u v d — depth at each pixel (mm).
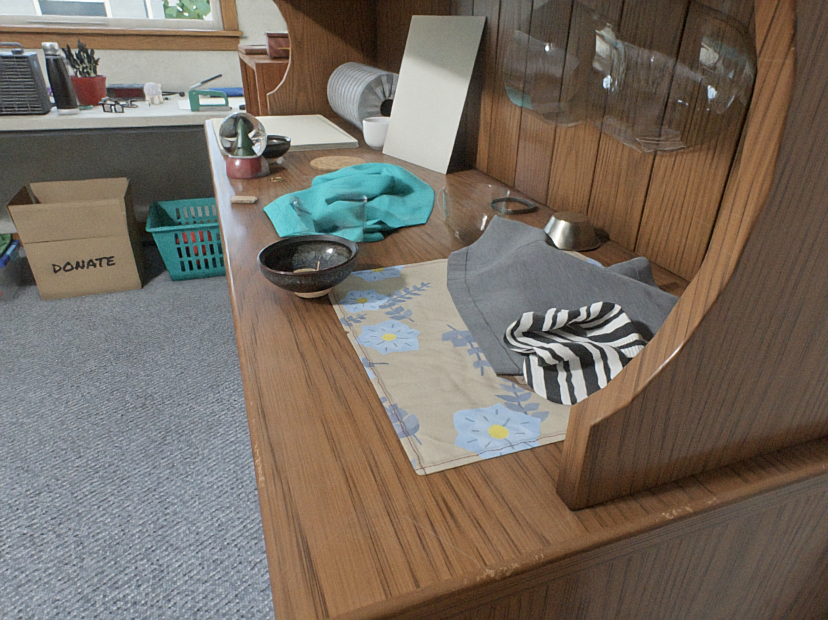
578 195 719
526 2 767
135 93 2460
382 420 367
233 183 877
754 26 465
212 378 1873
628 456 296
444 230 699
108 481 1458
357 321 484
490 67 887
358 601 254
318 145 1108
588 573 316
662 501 310
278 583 264
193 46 2750
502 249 572
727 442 323
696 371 283
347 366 423
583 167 701
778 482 329
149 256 2802
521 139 830
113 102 2429
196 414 1704
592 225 701
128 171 2909
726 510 317
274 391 394
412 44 1017
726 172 510
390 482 318
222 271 2591
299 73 1387
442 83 954
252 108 2118
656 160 586
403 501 306
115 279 2417
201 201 2753
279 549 278
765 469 333
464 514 299
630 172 624
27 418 1679
